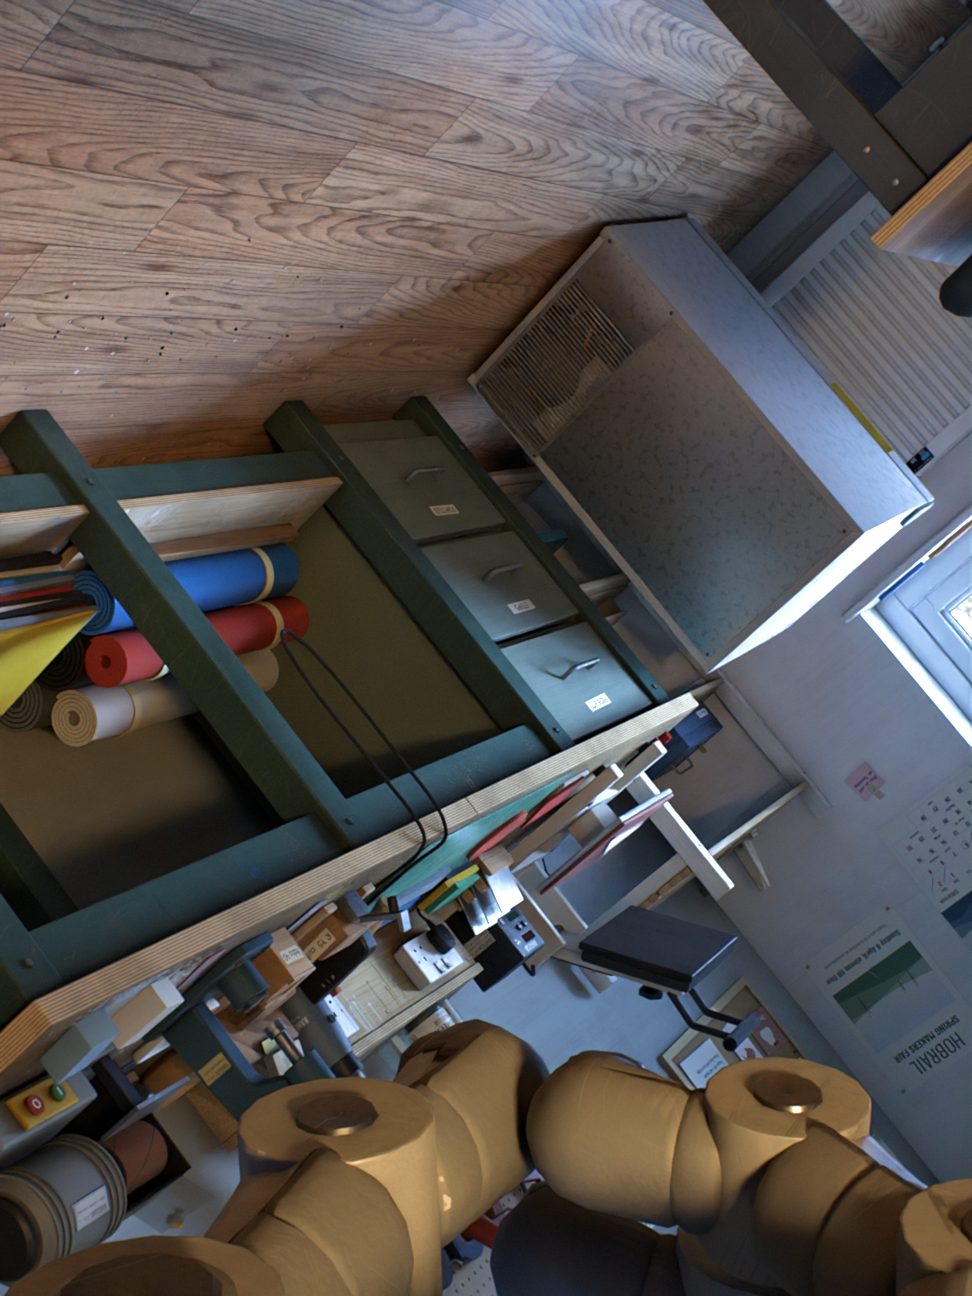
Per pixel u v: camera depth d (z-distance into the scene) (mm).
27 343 2938
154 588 3047
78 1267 155
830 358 4949
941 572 5148
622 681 4161
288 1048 2673
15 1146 2329
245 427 3830
